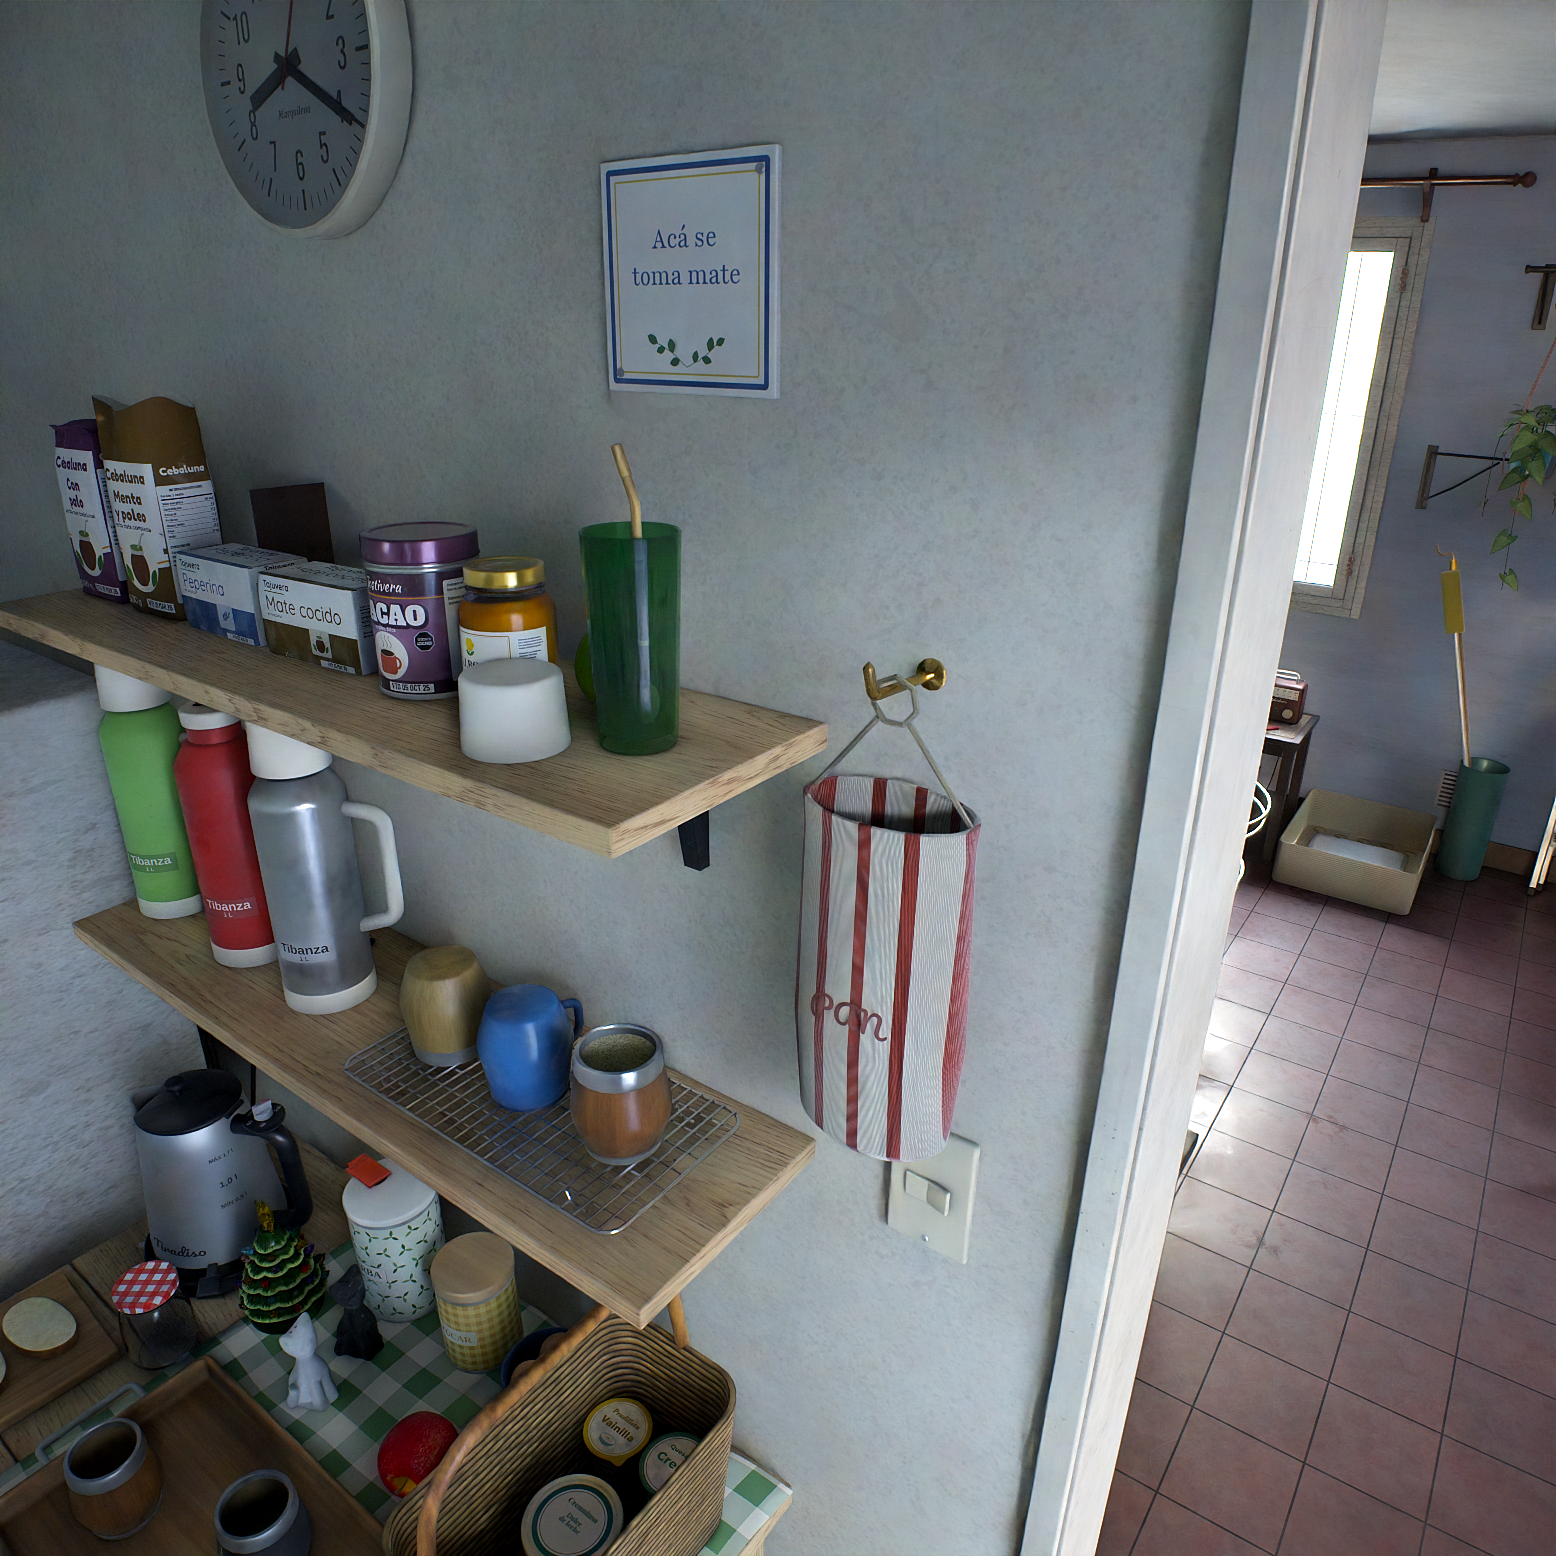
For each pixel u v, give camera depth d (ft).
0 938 4.059
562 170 2.482
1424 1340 6.840
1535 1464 6.022
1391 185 11.323
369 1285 3.985
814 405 2.288
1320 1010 10.300
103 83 3.474
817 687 2.513
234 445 3.644
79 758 4.156
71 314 4.055
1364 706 13.450
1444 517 12.309
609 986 3.328
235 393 3.547
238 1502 3.155
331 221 2.841
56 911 4.212
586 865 3.211
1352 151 1.889
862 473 2.272
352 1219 3.856
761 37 2.097
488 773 2.215
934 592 2.259
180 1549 3.202
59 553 4.764
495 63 2.499
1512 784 12.725
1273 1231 7.728
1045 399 1.999
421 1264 3.978
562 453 2.757
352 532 3.392
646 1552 2.917
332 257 3.051
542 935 3.452
